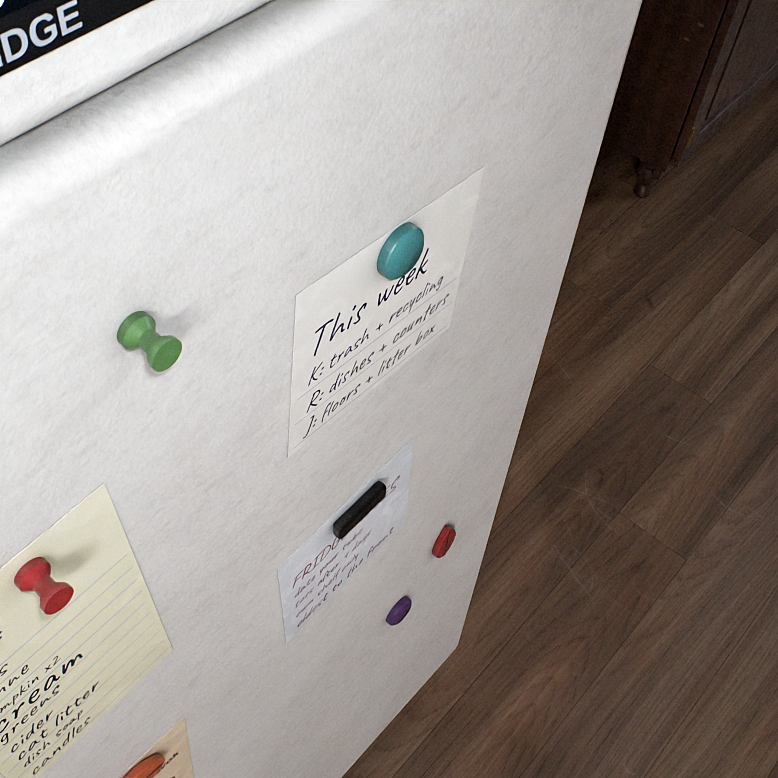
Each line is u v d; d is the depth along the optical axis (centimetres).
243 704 77.0
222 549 57.6
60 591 42.1
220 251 40.8
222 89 35.5
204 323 42.8
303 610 75.2
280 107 38.4
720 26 175.7
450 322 65.3
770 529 164.3
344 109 41.9
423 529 88.8
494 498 103.3
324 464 62.3
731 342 188.9
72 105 30.8
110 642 53.0
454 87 48.1
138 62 31.7
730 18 173.6
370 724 119.8
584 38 56.5
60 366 37.0
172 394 44.1
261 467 55.4
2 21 26.6
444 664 146.7
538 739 140.9
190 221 38.1
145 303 38.8
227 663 69.0
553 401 177.6
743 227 208.7
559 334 187.4
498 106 52.9
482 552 113.8
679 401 179.4
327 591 77.2
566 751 140.1
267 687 79.3
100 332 37.7
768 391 182.1
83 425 40.2
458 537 100.7
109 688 56.2
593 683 146.4
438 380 69.8
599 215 208.1
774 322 192.7
